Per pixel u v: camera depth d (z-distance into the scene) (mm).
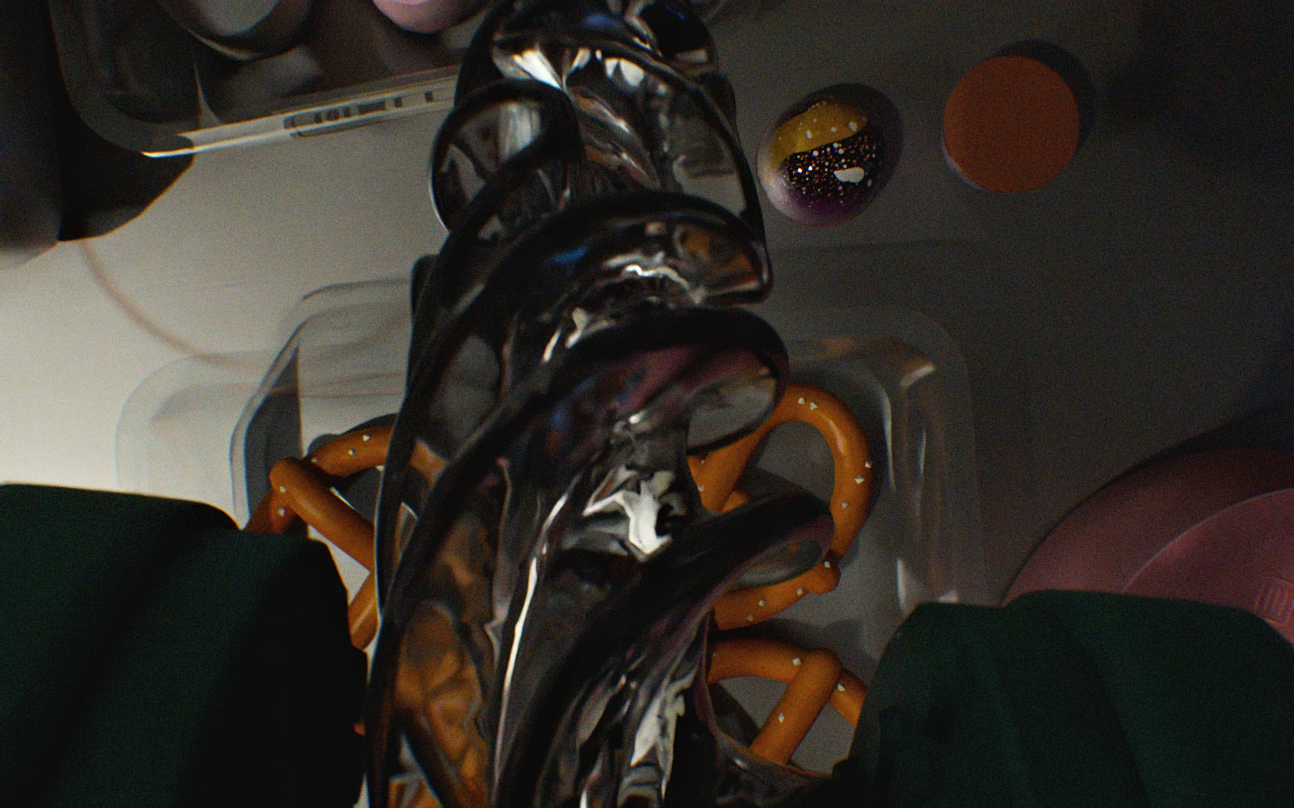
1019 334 375
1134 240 376
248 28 339
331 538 354
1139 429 375
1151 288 376
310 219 371
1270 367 376
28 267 369
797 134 353
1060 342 375
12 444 369
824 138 351
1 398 369
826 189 354
